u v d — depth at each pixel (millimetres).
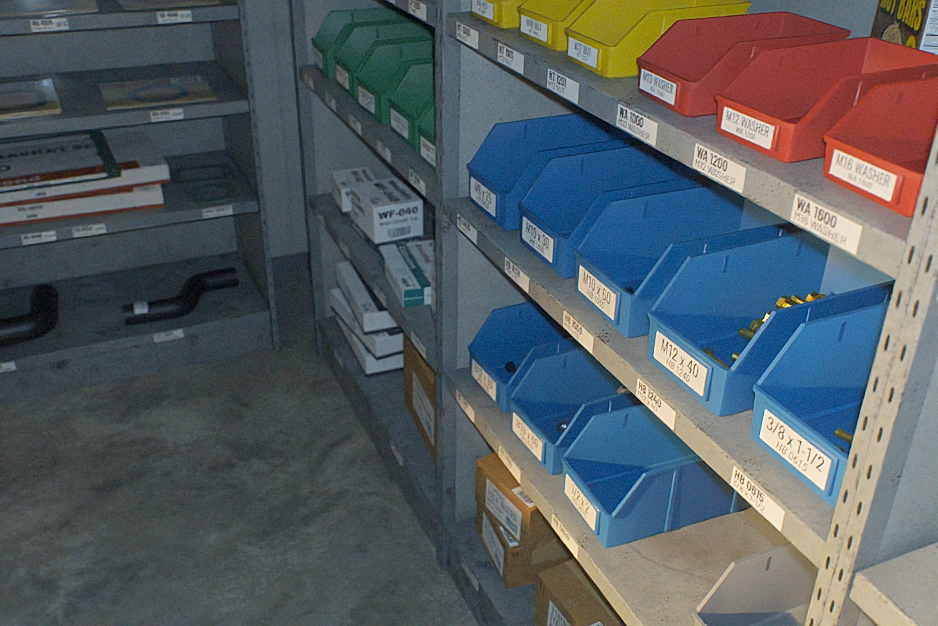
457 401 1679
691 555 1308
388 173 2515
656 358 1084
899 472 778
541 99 1546
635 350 1135
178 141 2770
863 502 787
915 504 825
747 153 872
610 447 1419
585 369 1573
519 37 1268
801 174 825
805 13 1335
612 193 1255
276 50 2810
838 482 872
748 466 943
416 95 1840
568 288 1274
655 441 1450
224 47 2561
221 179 2604
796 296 1170
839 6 1277
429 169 1666
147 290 2749
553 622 1600
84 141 2570
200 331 2590
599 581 1286
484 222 1465
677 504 1326
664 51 1030
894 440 754
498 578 1765
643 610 1219
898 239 709
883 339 733
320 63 2182
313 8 2236
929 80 819
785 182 809
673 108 979
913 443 779
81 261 2813
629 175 1431
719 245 1141
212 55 2699
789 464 922
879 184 751
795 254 1150
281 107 2895
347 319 2441
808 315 994
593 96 1064
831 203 768
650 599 1236
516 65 1222
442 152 1508
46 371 2468
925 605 786
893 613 787
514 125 1511
